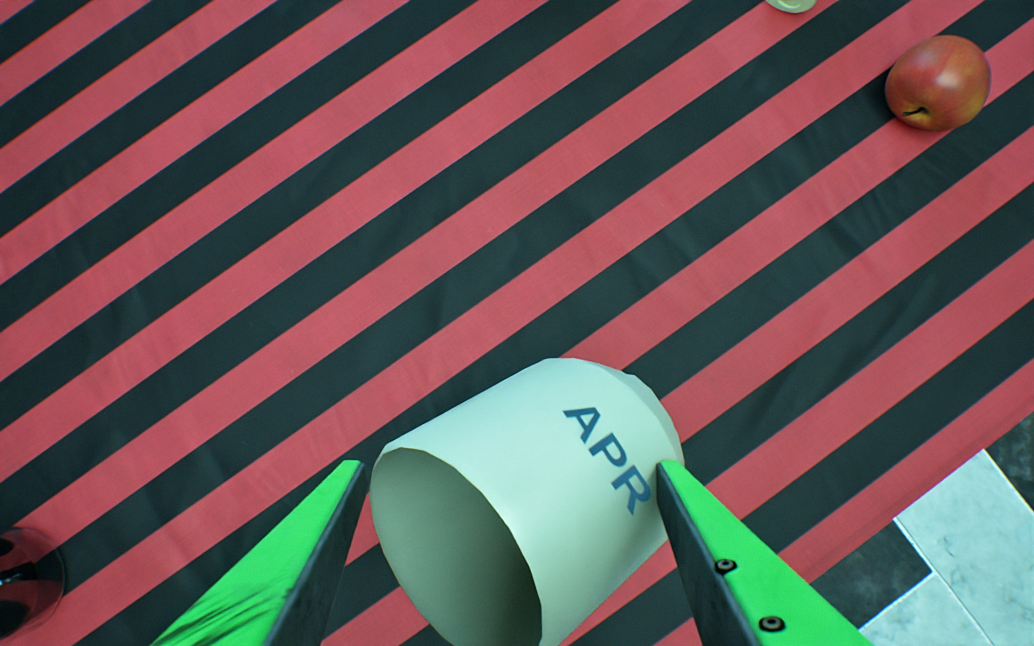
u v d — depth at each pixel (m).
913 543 0.499
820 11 0.557
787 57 0.553
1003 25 0.549
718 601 0.113
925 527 0.500
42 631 0.518
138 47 0.581
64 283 0.555
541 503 0.141
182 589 0.517
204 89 0.572
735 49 0.556
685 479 0.152
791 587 0.109
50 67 0.582
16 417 0.541
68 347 0.547
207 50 0.577
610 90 0.556
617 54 0.560
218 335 0.543
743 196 0.539
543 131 0.553
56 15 0.589
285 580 0.113
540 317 0.533
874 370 0.516
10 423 0.541
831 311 0.524
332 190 0.555
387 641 0.506
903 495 0.503
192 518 0.524
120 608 0.517
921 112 0.511
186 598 0.516
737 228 0.536
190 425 0.534
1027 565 0.493
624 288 0.533
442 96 0.561
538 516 0.139
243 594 0.108
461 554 0.189
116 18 0.585
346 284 0.544
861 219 0.532
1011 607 0.489
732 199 0.539
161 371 0.541
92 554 0.524
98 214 0.561
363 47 0.571
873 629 0.492
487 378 0.529
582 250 0.539
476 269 0.541
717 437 0.515
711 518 0.133
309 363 0.537
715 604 0.115
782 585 0.110
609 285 0.534
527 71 0.561
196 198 0.559
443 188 0.551
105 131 0.571
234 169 0.561
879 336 0.520
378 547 0.515
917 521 0.501
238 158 0.562
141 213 0.560
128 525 0.526
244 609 0.104
